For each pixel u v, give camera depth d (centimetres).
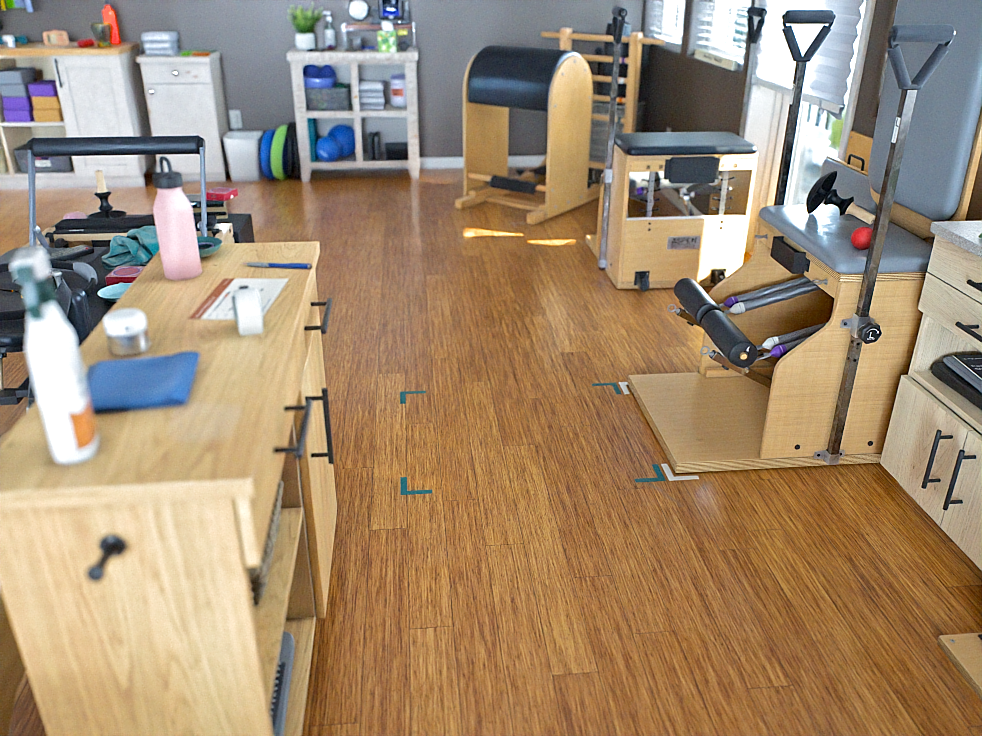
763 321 290.3
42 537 104.0
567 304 367.6
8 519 102.4
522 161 607.7
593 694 172.9
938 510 213.4
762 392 284.7
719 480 244.1
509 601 197.8
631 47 522.2
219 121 550.9
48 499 99.5
